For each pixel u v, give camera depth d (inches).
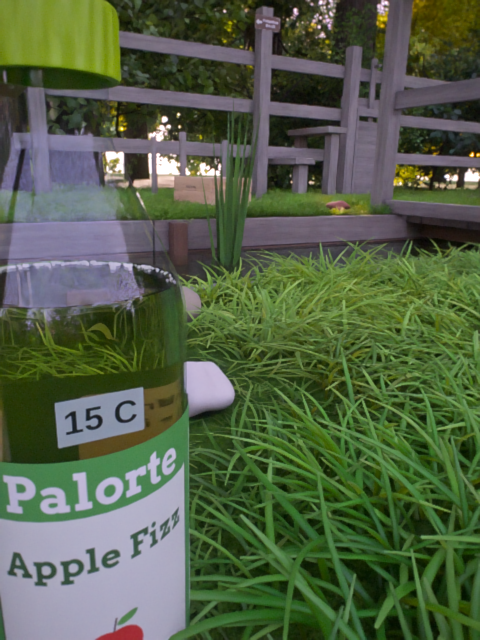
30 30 4.18
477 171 273.79
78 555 4.92
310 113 158.42
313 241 91.94
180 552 5.95
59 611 5.06
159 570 5.56
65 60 4.31
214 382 15.39
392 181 102.44
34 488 4.64
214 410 15.10
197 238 80.72
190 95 138.82
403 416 13.18
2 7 4.12
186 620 6.47
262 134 148.37
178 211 79.57
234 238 78.59
